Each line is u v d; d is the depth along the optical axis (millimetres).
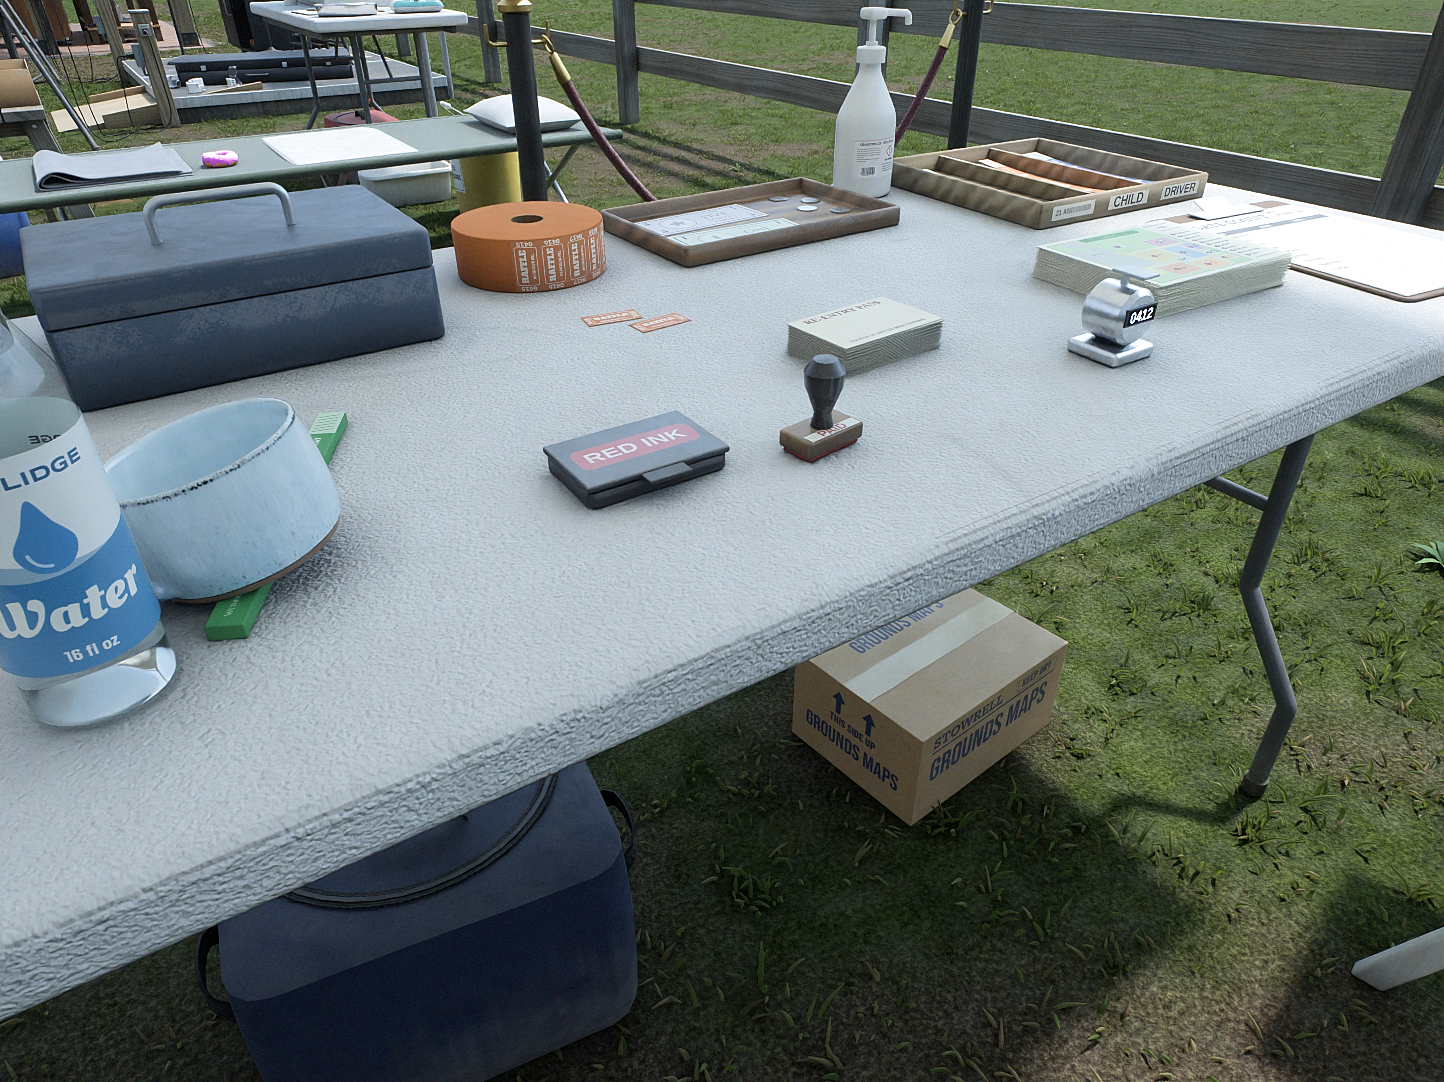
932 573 548
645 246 1041
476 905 897
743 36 10252
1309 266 968
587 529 563
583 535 558
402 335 802
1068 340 789
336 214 814
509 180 3974
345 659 465
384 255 765
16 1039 1067
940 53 2355
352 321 775
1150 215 1159
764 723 1484
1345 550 1884
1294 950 1153
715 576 522
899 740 1263
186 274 695
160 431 523
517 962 935
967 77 2418
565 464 594
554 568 529
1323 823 1303
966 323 850
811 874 1248
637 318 862
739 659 489
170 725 427
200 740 419
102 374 694
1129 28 3171
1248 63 2895
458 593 510
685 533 559
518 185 4044
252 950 858
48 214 2634
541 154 1914
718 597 506
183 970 1137
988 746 1367
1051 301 898
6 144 5469
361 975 858
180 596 487
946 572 556
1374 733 1460
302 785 397
